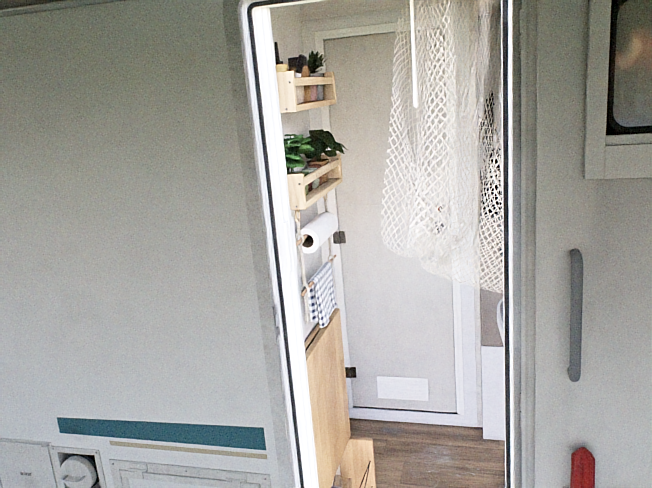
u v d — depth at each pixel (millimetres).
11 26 1458
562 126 1134
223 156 1405
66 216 1569
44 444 1809
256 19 1346
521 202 1229
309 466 1645
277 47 1556
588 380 1253
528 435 1365
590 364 1242
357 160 2637
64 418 1766
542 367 1275
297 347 1559
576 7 1074
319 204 2739
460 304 2690
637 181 1122
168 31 1356
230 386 1580
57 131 1505
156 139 1439
